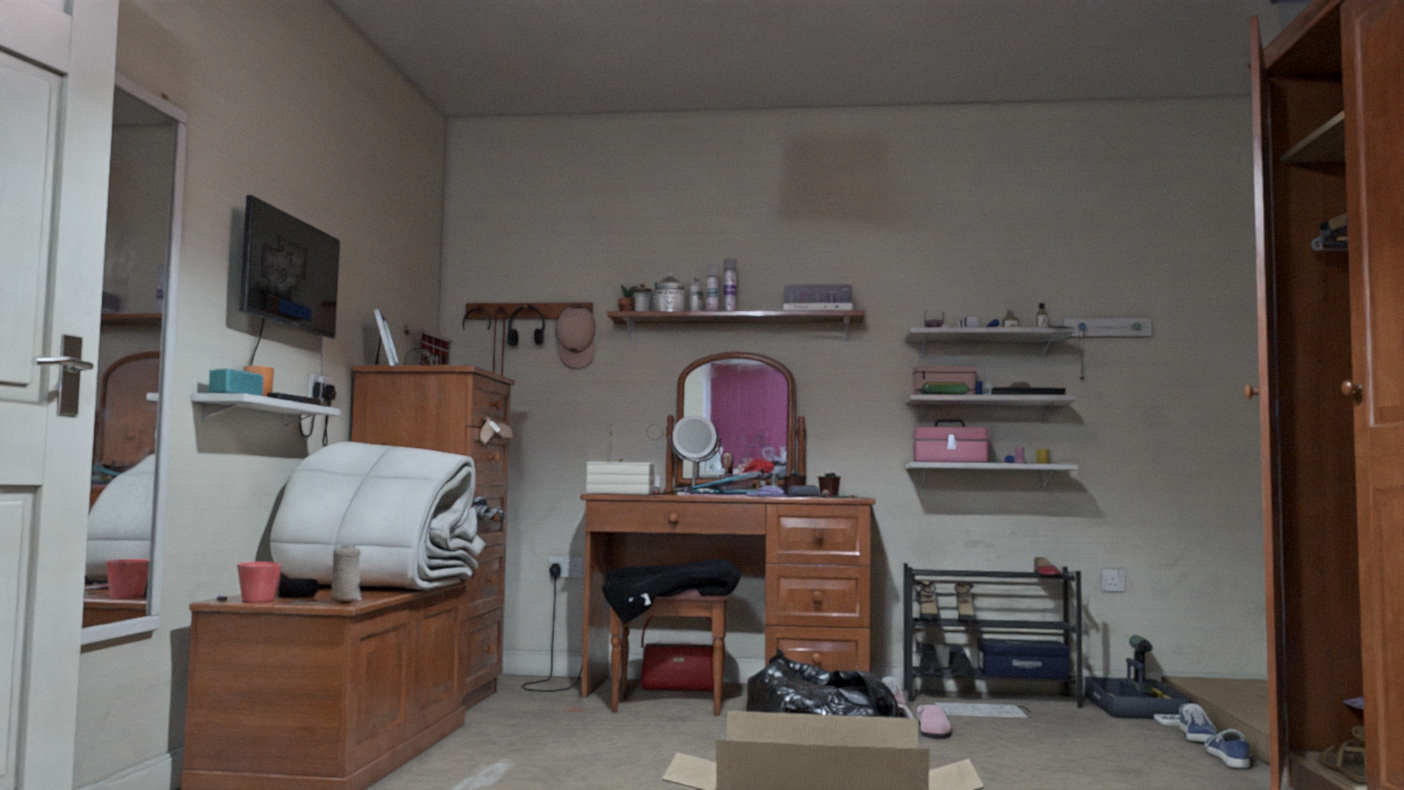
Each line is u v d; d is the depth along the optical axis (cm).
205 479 287.7
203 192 286.0
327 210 357.3
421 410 369.6
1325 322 299.2
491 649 381.9
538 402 453.6
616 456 447.7
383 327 375.2
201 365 285.5
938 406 433.7
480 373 374.6
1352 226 253.9
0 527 186.3
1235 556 415.6
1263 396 259.4
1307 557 294.8
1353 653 291.4
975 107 441.6
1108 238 431.0
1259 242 262.4
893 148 444.3
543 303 455.2
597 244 456.1
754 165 450.7
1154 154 431.5
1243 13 355.6
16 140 189.9
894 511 432.4
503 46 391.7
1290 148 304.1
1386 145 238.9
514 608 447.7
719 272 448.8
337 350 365.3
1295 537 295.6
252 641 269.8
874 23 367.6
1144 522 420.6
